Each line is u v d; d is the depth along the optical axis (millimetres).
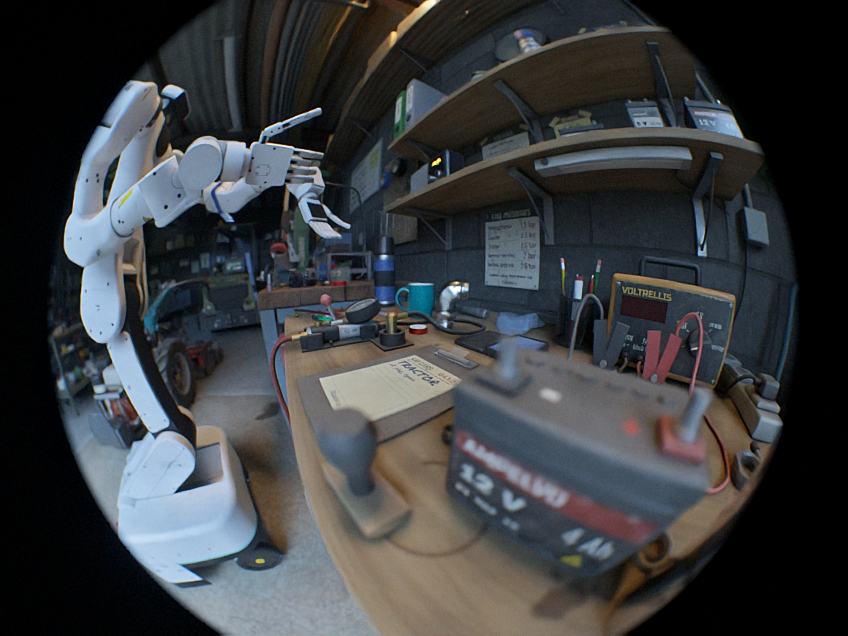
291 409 179
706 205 126
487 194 560
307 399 195
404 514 80
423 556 61
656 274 292
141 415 154
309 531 454
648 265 307
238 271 2945
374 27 644
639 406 52
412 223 1032
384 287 760
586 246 443
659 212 249
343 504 82
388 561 57
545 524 51
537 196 514
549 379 86
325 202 3082
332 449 71
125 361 136
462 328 501
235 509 246
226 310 2474
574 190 410
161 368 637
